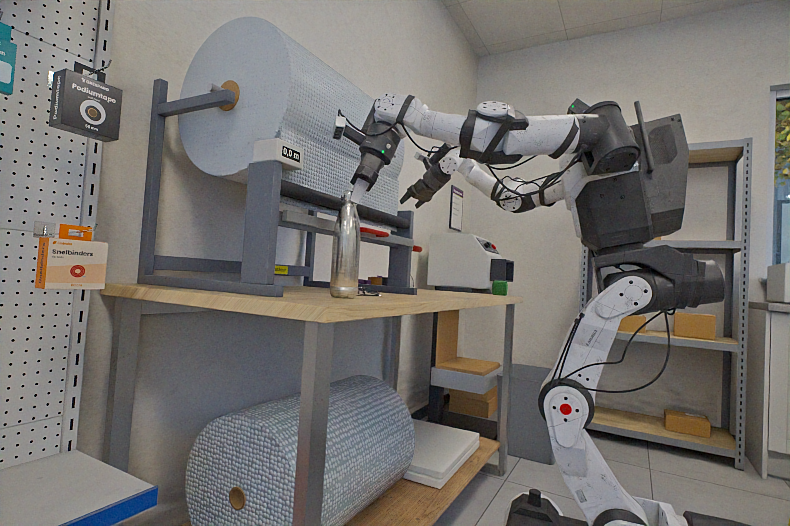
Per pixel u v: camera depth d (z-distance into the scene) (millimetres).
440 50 2984
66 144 1002
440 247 2656
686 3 2849
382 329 2410
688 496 2005
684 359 2867
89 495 832
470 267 2558
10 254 918
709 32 2916
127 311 1120
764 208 2719
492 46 3506
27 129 937
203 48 1198
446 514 1728
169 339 1298
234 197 1492
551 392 1184
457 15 3124
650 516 1228
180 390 1335
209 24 1383
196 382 1384
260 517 1038
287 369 1751
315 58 1186
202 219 1384
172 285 1111
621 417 2843
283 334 1724
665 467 2323
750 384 2521
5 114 904
